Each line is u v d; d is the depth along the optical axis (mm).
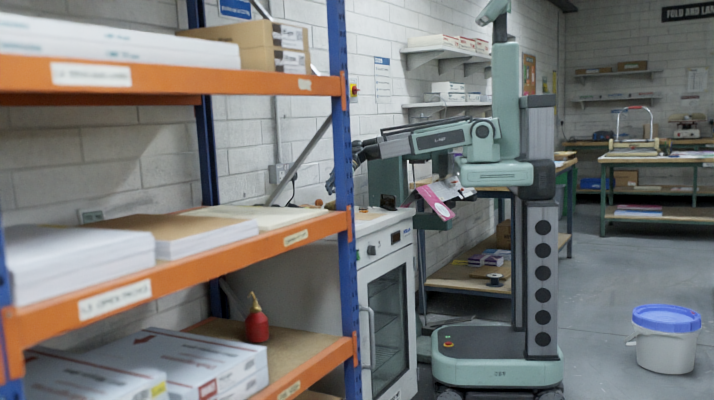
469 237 5193
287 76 1684
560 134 8615
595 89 8578
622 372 3045
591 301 4177
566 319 3844
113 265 1251
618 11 8293
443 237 4644
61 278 1148
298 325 2279
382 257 2380
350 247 2030
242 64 1715
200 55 1458
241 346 1726
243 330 2182
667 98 8172
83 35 1177
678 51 8030
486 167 2424
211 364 1606
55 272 1135
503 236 4818
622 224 6823
